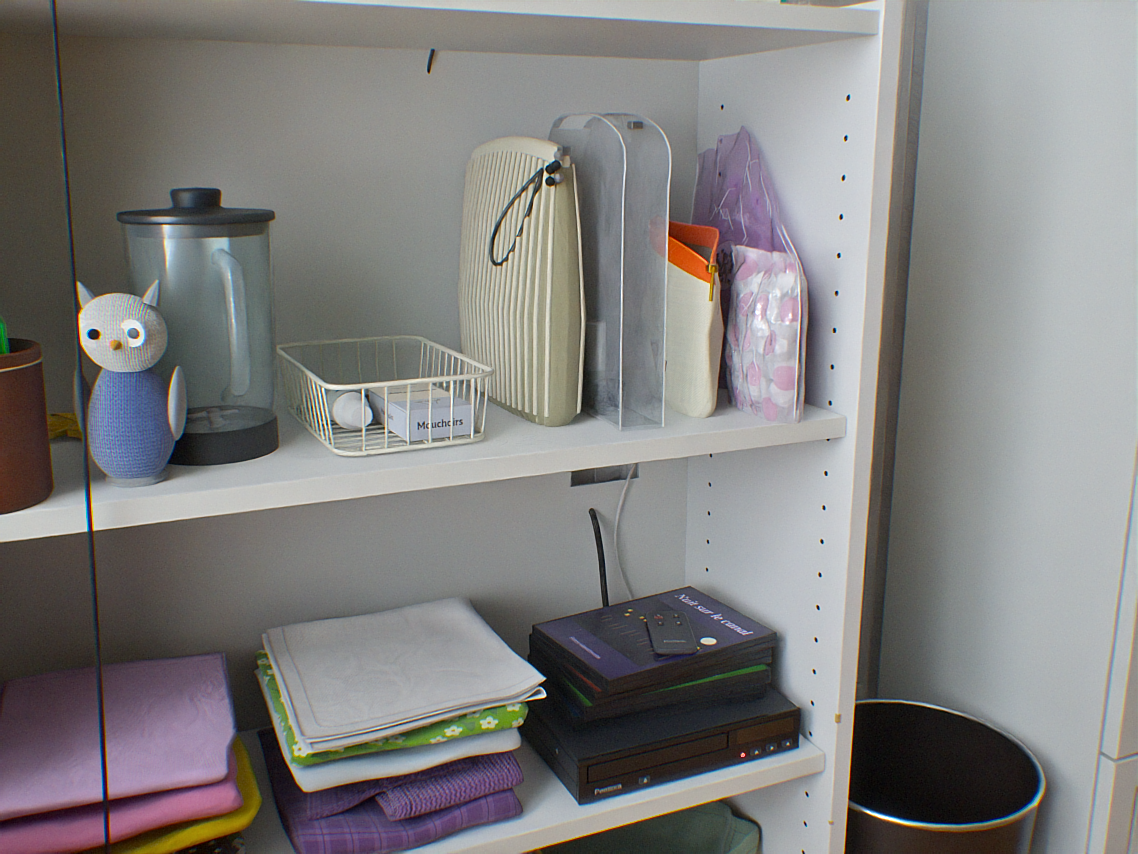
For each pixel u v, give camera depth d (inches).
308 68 37.06
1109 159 40.45
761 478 41.87
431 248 40.20
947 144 47.79
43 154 34.36
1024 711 46.90
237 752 34.46
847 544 37.42
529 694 34.38
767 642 40.36
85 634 38.10
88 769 30.38
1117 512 41.63
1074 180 41.95
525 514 44.22
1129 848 45.02
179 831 30.46
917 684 53.03
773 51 38.54
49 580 37.21
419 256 40.08
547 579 45.31
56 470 30.28
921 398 50.83
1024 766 45.20
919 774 49.61
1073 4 41.22
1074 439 43.12
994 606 47.90
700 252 39.00
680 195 43.97
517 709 34.25
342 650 37.75
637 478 46.05
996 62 44.86
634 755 36.79
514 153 35.18
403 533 42.21
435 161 39.55
